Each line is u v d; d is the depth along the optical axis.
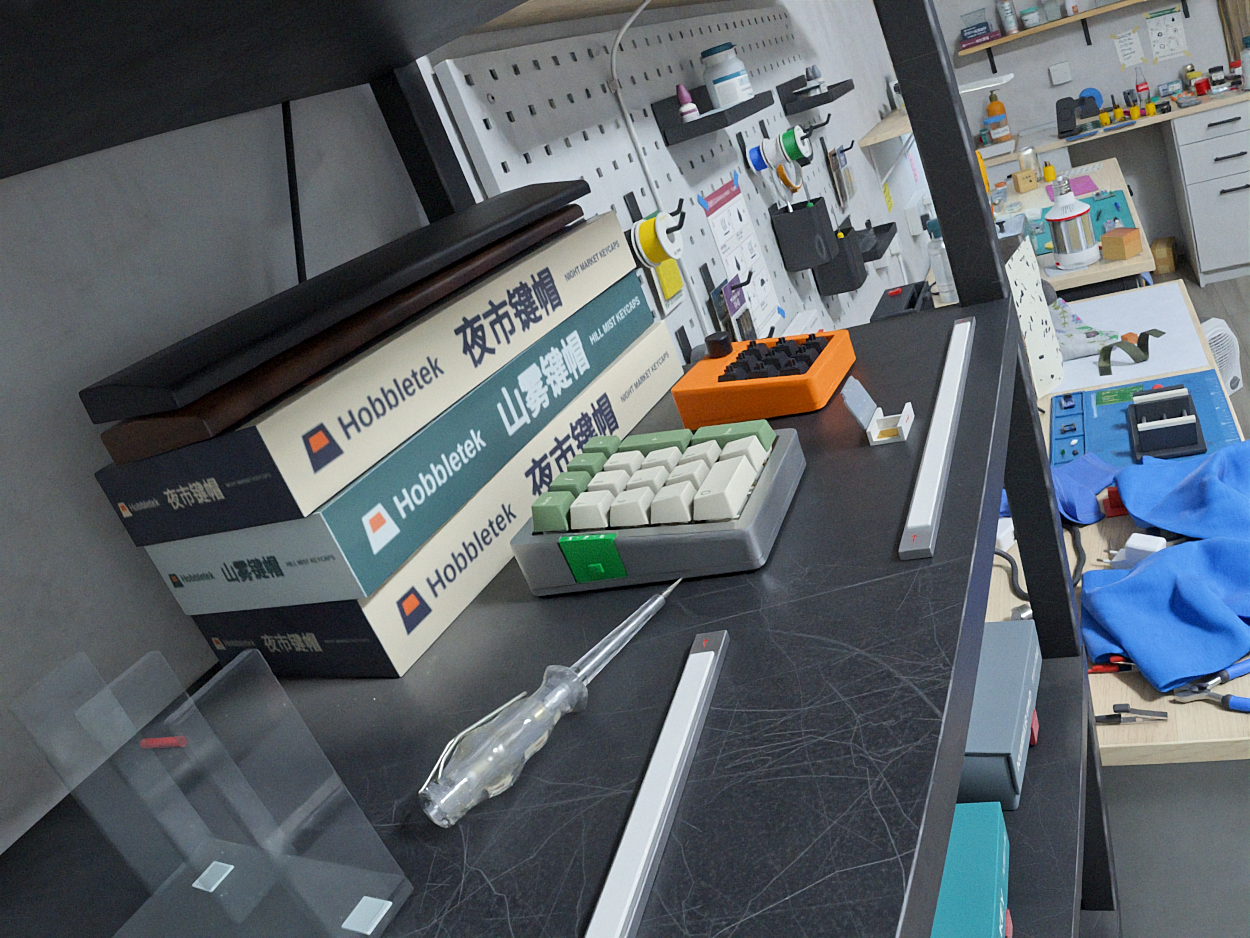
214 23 0.333
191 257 0.518
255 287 0.556
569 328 0.531
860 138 2.008
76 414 0.445
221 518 0.372
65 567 0.428
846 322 1.579
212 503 0.369
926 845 0.209
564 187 0.600
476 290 0.460
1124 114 3.356
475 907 0.239
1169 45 3.461
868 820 0.217
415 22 0.500
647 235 0.815
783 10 1.588
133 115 0.416
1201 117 3.110
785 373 0.489
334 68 0.533
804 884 0.206
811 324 1.304
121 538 0.457
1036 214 2.447
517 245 0.549
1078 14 3.440
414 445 0.402
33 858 0.346
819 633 0.298
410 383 0.408
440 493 0.411
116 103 0.379
